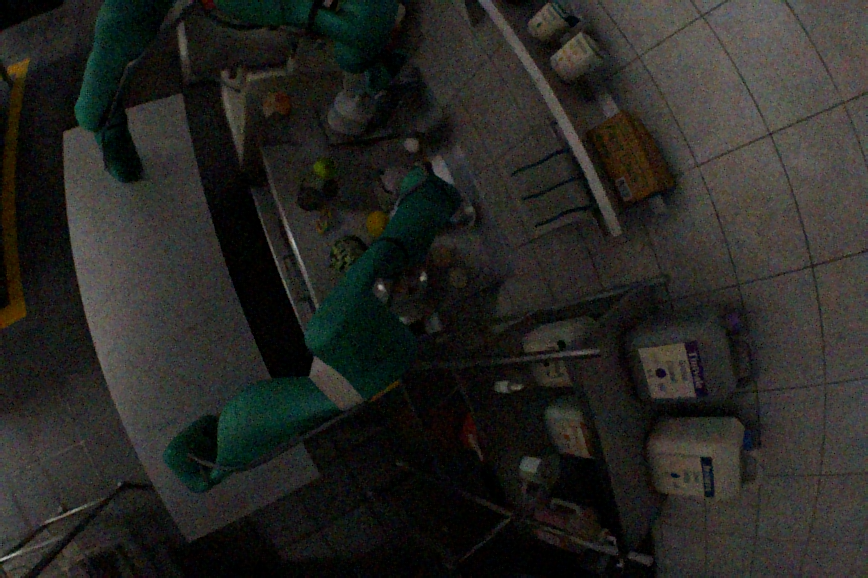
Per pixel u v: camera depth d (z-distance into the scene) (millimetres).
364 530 1609
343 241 889
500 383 968
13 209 952
